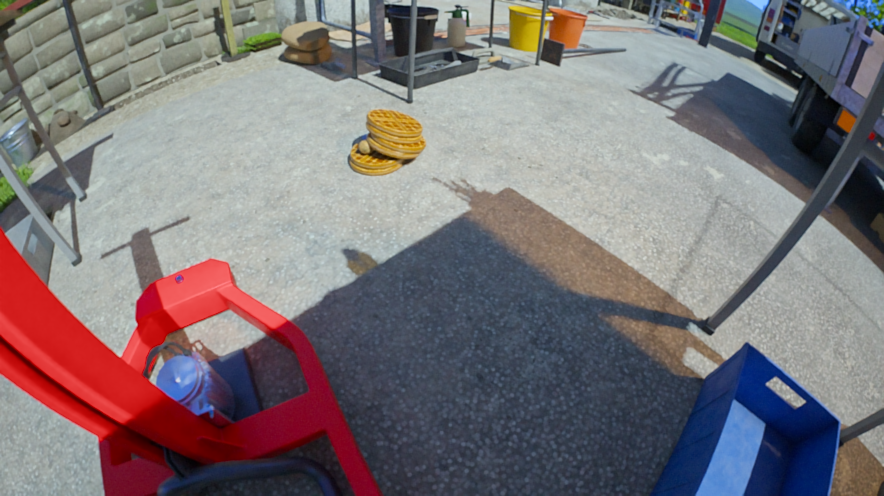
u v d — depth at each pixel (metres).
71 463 0.380
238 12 2.097
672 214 0.955
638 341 0.656
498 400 0.576
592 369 0.615
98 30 1.395
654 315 0.700
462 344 0.652
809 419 0.398
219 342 0.622
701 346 0.641
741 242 0.884
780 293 0.741
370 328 0.669
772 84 3.260
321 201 0.931
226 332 0.640
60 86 1.379
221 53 2.222
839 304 0.704
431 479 0.481
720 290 0.750
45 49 1.141
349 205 0.921
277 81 1.636
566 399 0.575
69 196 0.973
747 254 0.848
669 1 4.312
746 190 1.106
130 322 0.628
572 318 0.696
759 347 0.628
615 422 0.541
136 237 0.818
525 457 0.506
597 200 0.977
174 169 1.061
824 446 0.342
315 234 0.842
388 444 0.518
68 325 0.191
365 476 0.410
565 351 0.643
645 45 2.965
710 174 1.156
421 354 0.635
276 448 0.426
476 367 0.620
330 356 0.623
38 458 0.354
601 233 0.878
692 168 1.171
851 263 0.843
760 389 0.480
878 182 1.641
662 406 0.555
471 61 1.626
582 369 0.616
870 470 0.332
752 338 0.646
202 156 1.114
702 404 0.506
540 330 0.676
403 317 0.689
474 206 0.932
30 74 1.135
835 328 0.642
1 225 0.850
